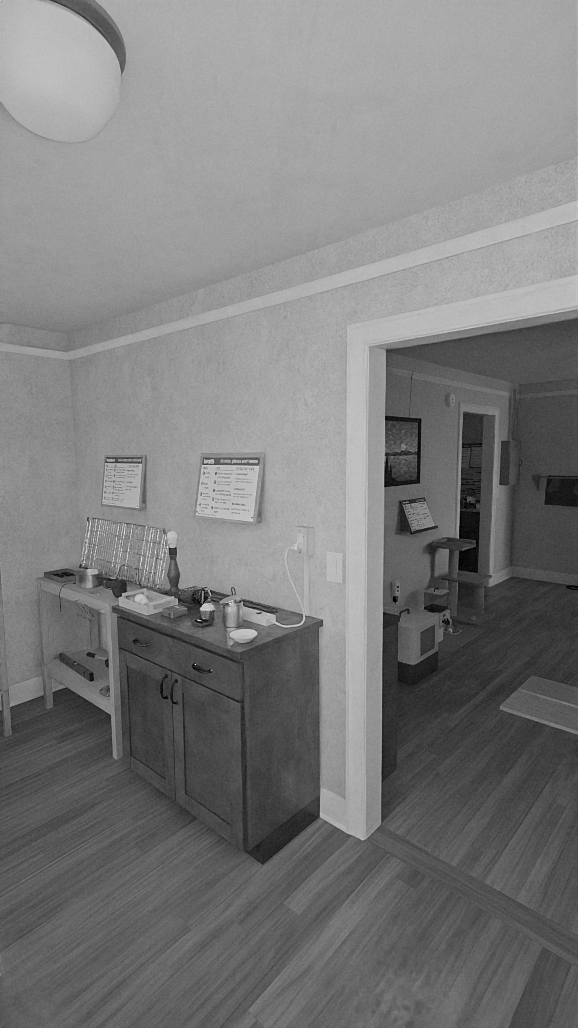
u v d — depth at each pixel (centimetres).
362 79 116.7
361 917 186.7
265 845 210.2
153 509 306.5
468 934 180.5
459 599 576.1
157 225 188.0
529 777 264.2
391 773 266.7
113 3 97.5
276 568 243.0
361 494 205.7
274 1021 154.3
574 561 631.1
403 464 457.5
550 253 154.8
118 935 181.4
